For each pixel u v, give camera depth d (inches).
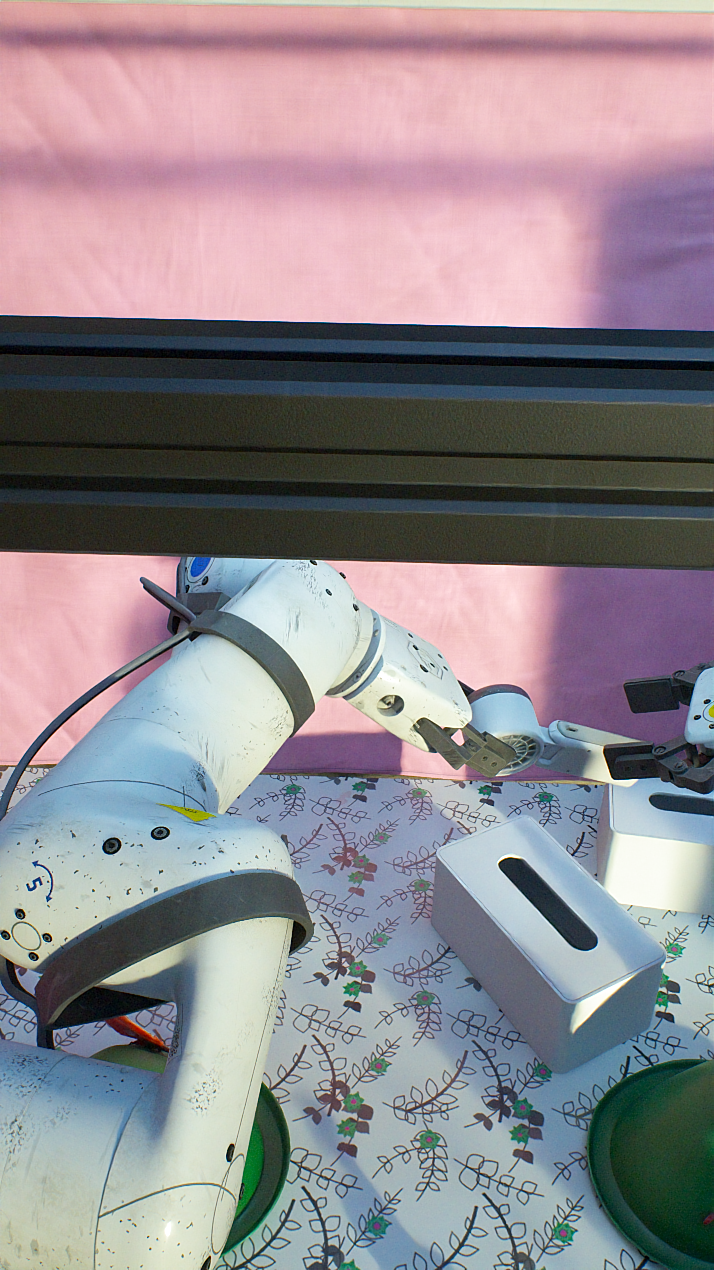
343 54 43.16
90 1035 48.47
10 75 43.84
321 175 45.64
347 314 48.68
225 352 7.22
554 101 43.85
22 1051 19.05
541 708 59.80
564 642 57.55
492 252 46.95
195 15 42.61
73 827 19.62
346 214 46.39
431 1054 47.90
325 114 44.37
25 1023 48.94
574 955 46.69
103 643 58.22
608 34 42.54
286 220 46.66
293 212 46.48
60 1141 17.48
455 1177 43.38
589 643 57.55
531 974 46.50
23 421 6.74
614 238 46.58
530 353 7.18
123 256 47.61
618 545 7.07
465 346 7.19
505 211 46.06
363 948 52.59
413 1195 42.77
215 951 18.34
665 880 53.76
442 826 59.41
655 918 54.33
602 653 57.82
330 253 47.32
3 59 43.53
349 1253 40.94
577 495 7.07
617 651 57.64
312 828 59.17
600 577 55.40
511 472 7.11
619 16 42.19
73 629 57.82
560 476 7.11
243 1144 18.64
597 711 59.86
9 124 44.78
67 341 7.24
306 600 26.76
